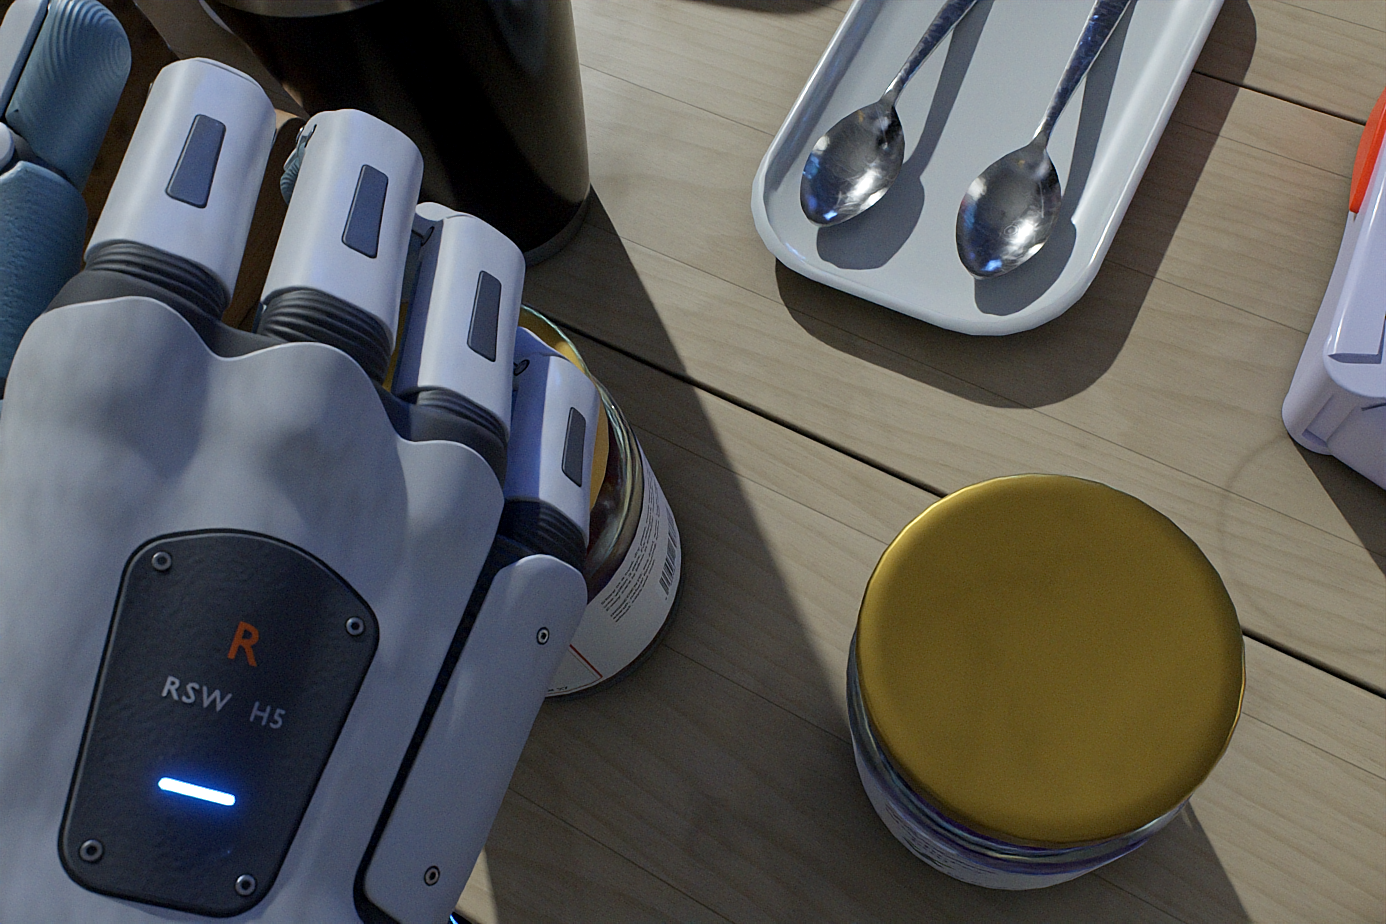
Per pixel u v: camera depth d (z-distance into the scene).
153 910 0.126
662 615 0.312
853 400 0.344
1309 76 0.361
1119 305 0.343
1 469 0.131
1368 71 0.359
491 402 0.167
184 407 0.140
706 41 0.400
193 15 0.439
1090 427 0.331
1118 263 0.348
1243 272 0.341
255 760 0.135
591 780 0.316
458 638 0.155
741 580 0.330
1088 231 0.344
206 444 0.140
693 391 0.353
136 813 0.127
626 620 0.290
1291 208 0.346
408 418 0.157
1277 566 0.310
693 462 0.345
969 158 0.362
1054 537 0.218
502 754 0.156
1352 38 0.364
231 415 0.142
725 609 0.327
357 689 0.143
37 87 0.161
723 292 0.364
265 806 0.135
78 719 0.127
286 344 0.147
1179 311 0.340
